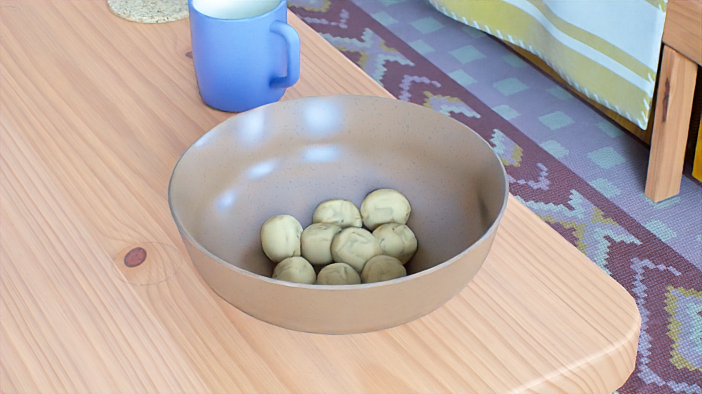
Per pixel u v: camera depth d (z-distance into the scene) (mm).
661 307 1617
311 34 1289
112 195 1081
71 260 1014
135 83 1220
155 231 1042
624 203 1788
